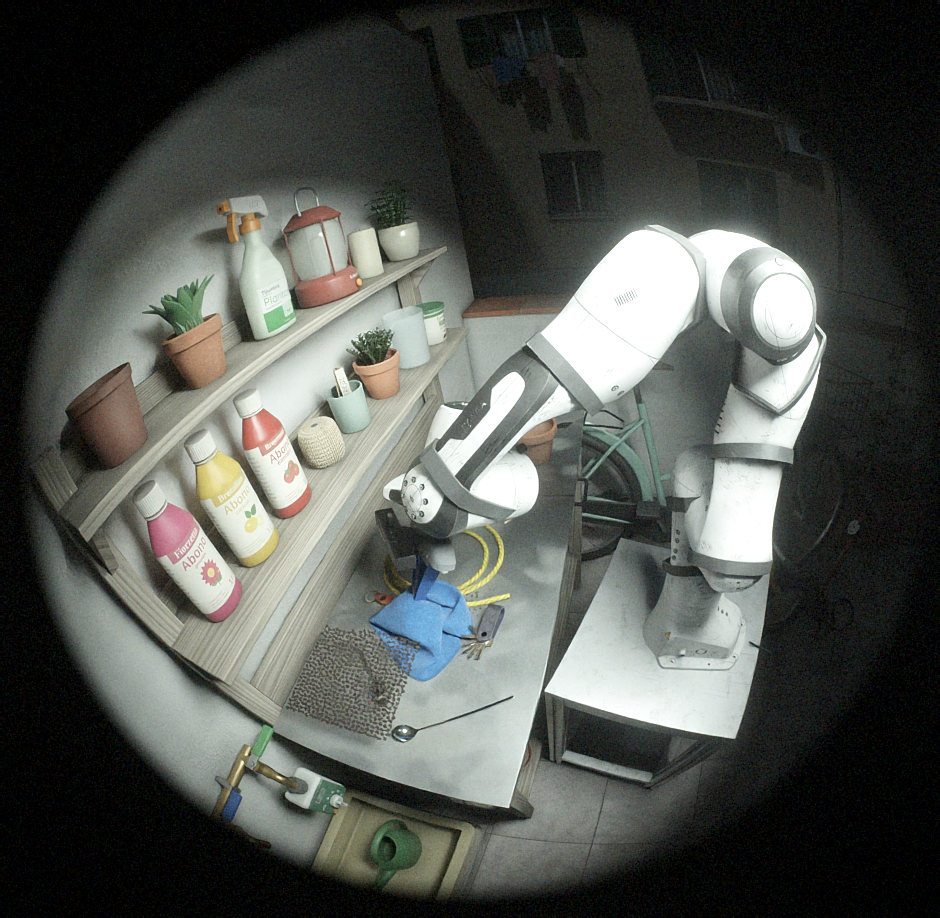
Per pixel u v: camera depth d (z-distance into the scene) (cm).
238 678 51.3
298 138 63.9
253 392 51.9
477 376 184.1
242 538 49.2
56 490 25.9
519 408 39.4
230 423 61.3
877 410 130.6
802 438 122.5
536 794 100.3
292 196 67.7
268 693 57.2
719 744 51.8
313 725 56.8
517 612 73.8
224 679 36.6
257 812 48.7
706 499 49.1
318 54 57.8
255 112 49.6
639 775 89.2
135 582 36.4
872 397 128.7
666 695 60.5
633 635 73.2
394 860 56.7
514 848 82.3
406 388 90.8
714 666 61.5
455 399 163.8
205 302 53.0
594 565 181.7
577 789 99.1
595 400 40.1
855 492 137.4
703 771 91.0
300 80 56.9
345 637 66.4
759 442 40.0
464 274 169.4
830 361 129.9
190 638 41.4
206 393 41.4
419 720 57.6
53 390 28.1
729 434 43.4
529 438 101.1
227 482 46.2
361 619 76.7
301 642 68.4
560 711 70.9
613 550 186.6
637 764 102.1
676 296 33.6
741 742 94.8
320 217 58.3
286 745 64.7
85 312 31.3
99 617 32.8
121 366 33.0
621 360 37.6
